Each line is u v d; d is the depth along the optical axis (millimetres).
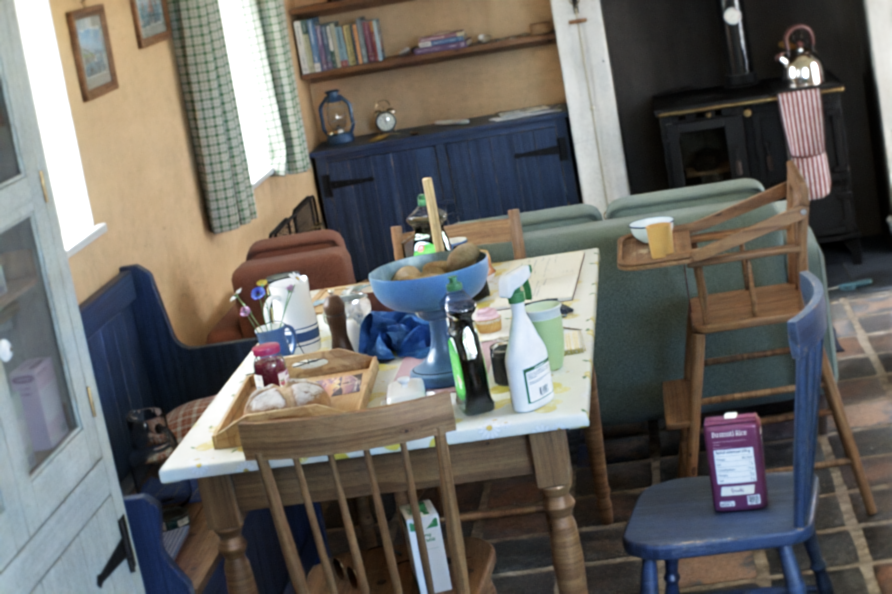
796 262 4694
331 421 3127
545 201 7477
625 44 7586
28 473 2660
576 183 7501
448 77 7709
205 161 5624
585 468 5319
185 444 3537
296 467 3172
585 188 7317
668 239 4491
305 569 4635
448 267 3632
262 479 3202
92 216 4590
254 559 4190
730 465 3465
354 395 3652
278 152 6707
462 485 5366
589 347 3732
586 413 3281
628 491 5051
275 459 3173
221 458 3396
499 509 4673
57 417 2852
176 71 5610
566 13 7145
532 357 3334
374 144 7469
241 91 6746
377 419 3123
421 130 7595
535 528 4884
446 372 3594
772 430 5341
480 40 7501
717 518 3475
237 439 3451
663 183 7720
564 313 4030
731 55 7367
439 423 3148
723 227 5039
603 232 5088
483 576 3403
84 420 2947
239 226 5724
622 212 5195
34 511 2660
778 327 5096
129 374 4640
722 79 7582
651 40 7570
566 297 4179
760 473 3458
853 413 5355
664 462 5235
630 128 7675
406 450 3153
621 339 5151
